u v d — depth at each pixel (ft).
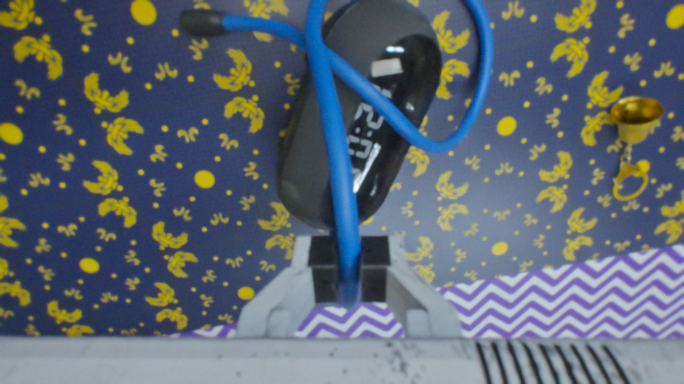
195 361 0.272
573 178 0.963
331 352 0.275
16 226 0.897
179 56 0.754
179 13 0.719
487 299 1.148
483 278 1.096
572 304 1.189
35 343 0.292
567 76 0.838
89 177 0.856
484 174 0.936
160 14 0.717
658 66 0.845
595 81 0.849
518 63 0.816
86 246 0.938
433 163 0.911
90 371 0.269
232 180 0.888
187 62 0.761
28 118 0.785
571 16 0.780
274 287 0.362
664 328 1.280
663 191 1.005
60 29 0.715
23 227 0.900
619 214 1.028
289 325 0.325
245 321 0.329
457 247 1.035
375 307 1.125
